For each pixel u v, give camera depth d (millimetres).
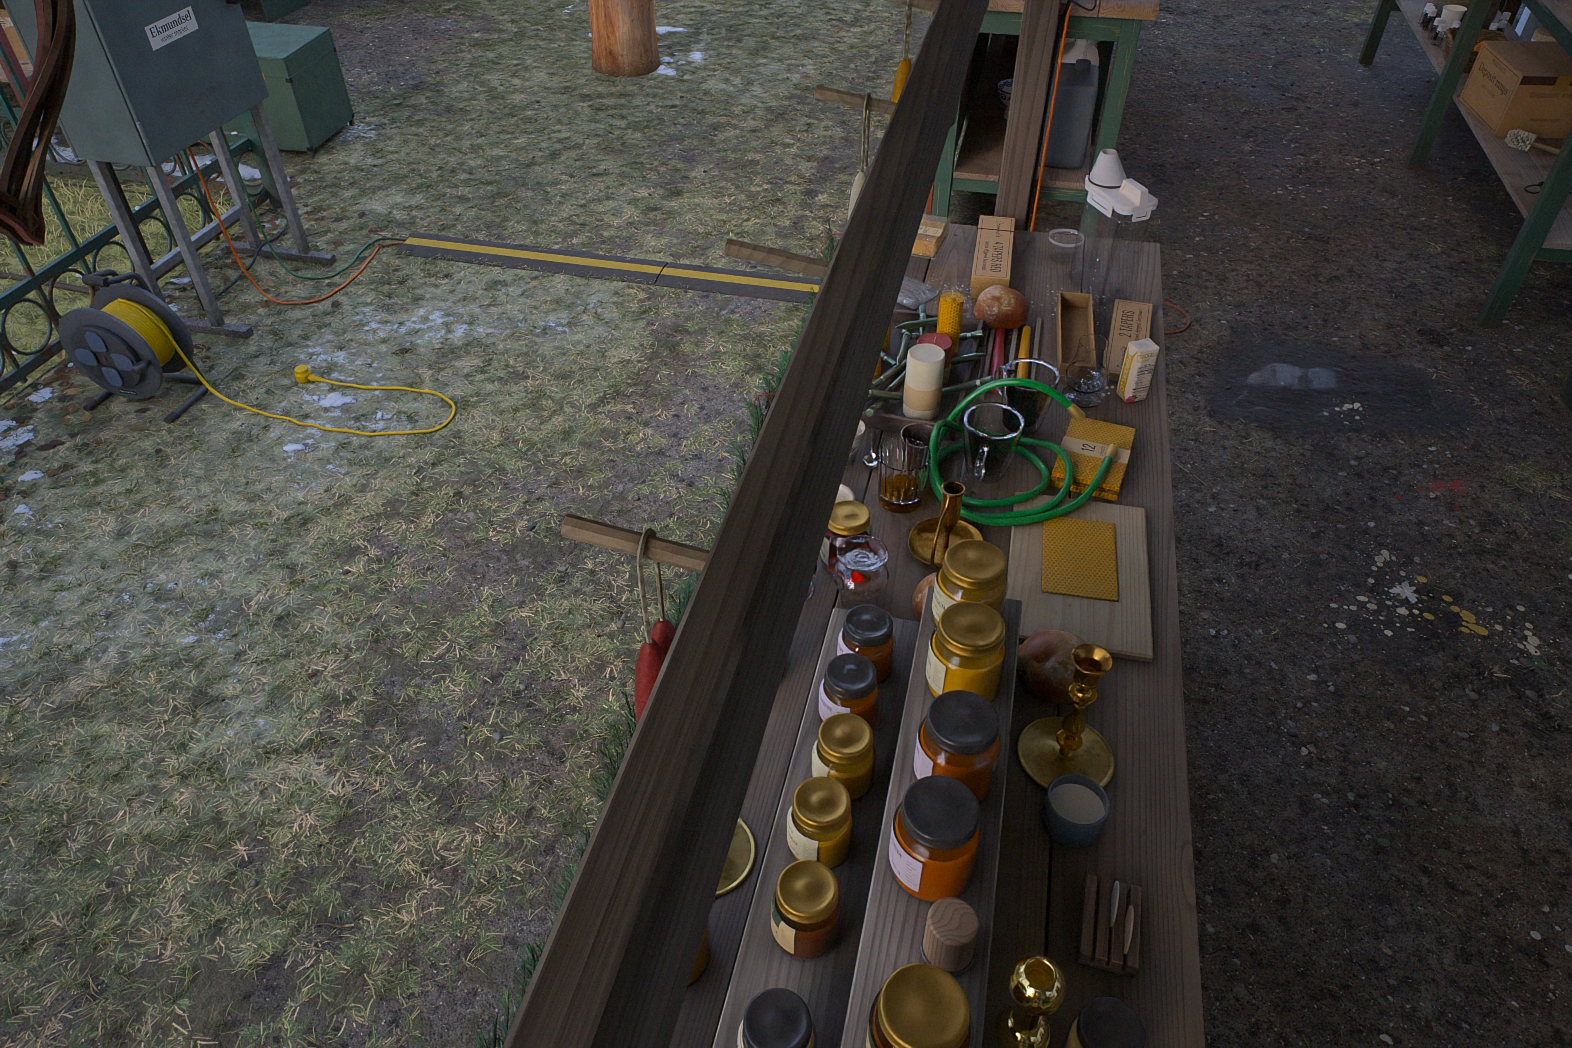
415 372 3335
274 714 2345
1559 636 2507
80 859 2089
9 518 2828
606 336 3478
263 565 2693
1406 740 2287
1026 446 1737
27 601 2603
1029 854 1188
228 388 3270
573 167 4465
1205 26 5755
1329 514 2827
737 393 3248
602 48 5194
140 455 3025
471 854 2088
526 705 2359
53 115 545
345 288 3720
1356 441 3060
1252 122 4784
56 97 547
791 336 3485
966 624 1135
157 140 3093
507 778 2218
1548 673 2425
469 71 5296
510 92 5091
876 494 1648
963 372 1888
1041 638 1350
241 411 3181
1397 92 5026
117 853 2097
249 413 3174
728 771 309
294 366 3359
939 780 990
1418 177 4347
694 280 3737
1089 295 2032
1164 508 1622
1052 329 2002
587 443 3064
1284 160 4482
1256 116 4834
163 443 3066
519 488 2915
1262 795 2185
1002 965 1095
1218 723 2320
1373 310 3590
